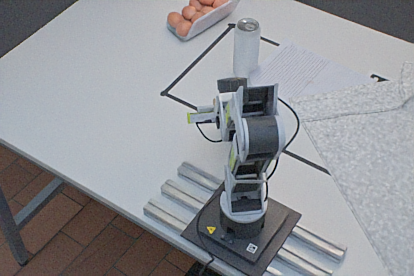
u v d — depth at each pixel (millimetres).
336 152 1476
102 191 1408
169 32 1778
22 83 1641
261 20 1812
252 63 1608
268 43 1745
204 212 1325
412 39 1730
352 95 1594
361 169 1442
